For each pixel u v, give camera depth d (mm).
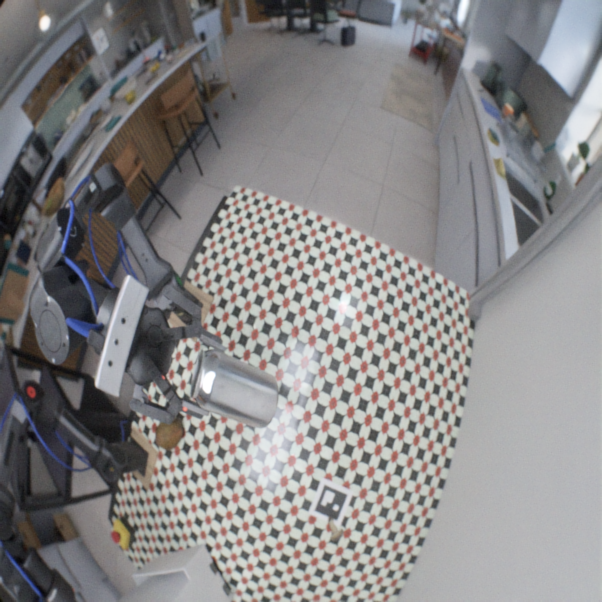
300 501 483
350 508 472
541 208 737
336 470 506
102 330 169
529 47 435
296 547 441
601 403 91
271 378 289
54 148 1393
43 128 1162
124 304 151
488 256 758
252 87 2490
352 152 1974
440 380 558
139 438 512
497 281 471
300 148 2003
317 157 1955
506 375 383
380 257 675
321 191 1823
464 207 1102
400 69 2716
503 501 242
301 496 487
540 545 104
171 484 486
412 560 403
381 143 2025
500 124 868
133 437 511
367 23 3801
